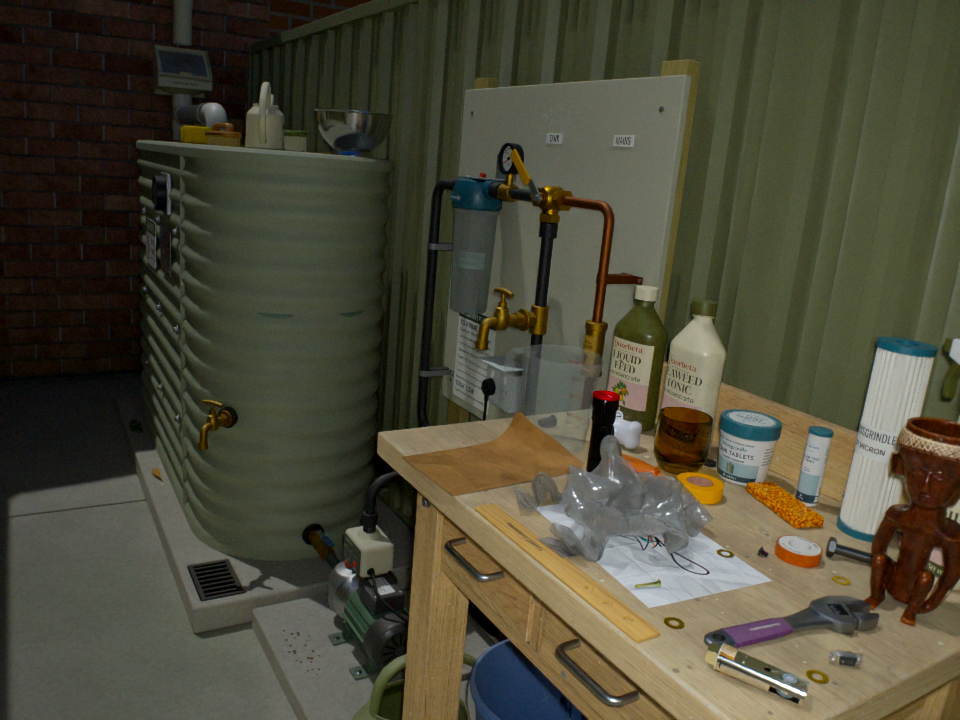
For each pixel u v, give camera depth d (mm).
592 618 744
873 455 920
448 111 2260
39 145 3637
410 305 2500
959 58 1019
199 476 2312
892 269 1109
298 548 2283
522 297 1825
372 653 1755
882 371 907
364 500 2450
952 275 1049
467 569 1000
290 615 2042
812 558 858
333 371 2200
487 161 1925
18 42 3478
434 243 2025
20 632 1941
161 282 2661
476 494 984
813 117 1211
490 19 2033
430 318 2077
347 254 2142
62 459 3015
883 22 1107
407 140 2491
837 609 750
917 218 1088
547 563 817
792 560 864
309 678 1800
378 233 2255
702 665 669
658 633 706
